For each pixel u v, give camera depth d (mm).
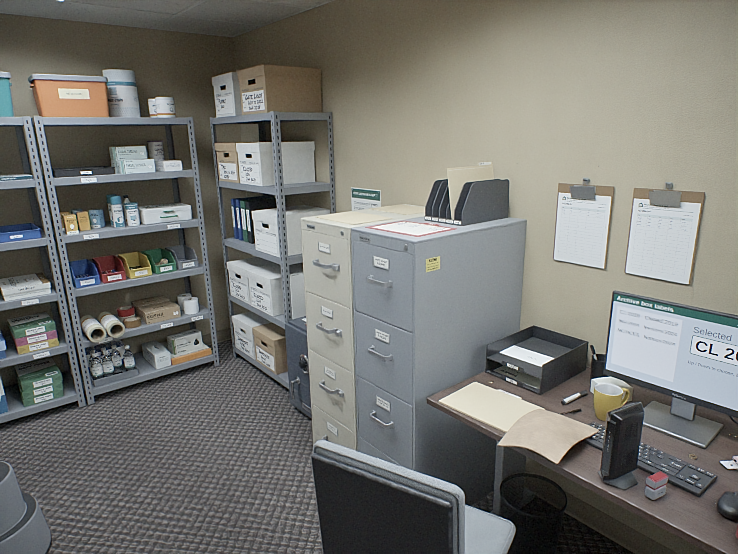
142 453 2871
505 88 2196
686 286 1787
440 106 2493
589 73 1908
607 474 1409
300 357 3046
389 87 2741
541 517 1938
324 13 3049
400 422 2098
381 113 2828
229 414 3256
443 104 2476
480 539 1606
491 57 2220
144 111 3683
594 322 2081
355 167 3096
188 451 2880
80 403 3364
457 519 1203
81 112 3116
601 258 1998
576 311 2134
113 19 3320
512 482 2293
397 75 2678
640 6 1734
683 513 1312
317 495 1399
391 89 2732
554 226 2139
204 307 3924
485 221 2186
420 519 1223
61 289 3161
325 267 2257
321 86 3207
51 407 3261
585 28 1889
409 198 2783
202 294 4238
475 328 2154
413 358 1957
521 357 2071
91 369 3487
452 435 2203
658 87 1738
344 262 2194
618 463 1396
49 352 3191
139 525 2335
